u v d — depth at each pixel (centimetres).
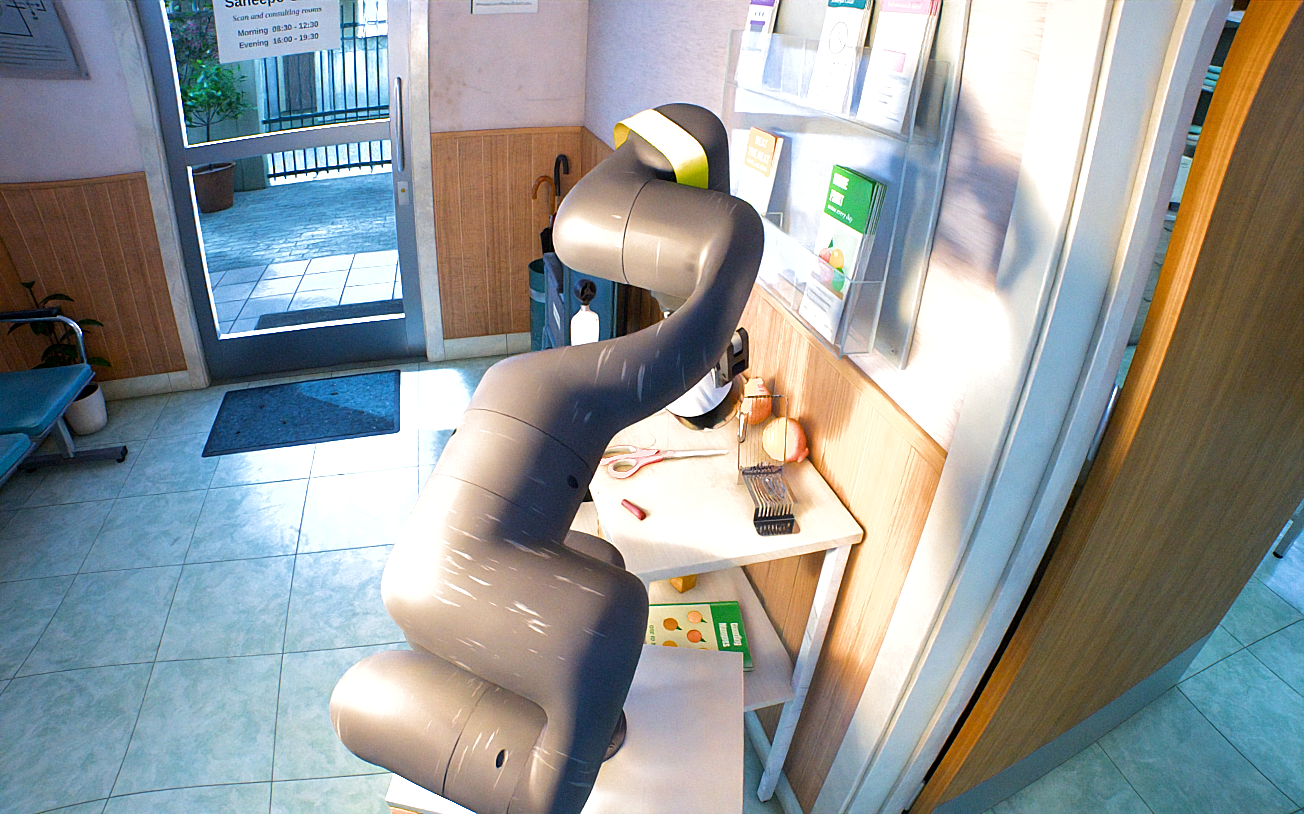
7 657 147.8
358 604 183.6
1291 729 152.5
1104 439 76.0
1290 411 96.0
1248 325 72.8
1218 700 161.0
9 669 144.9
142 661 153.3
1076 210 58.3
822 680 119.3
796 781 133.1
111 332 247.6
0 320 188.4
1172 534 95.4
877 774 107.1
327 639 171.4
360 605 183.4
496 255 290.1
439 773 36.9
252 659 161.3
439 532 34.6
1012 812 137.5
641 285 47.5
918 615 88.9
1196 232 59.7
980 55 66.5
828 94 89.7
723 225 42.8
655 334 39.6
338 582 189.7
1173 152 57.8
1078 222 58.7
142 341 254.9
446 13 232.9
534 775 36.6
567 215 45.7
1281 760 144.7
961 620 87.6
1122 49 50.1
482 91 253.6
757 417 121.2
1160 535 92.7
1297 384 91.4
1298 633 182.5
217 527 202.5
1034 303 64.2
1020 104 62.6
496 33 243.0
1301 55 51.1
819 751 122.1
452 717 37.9
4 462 153.6
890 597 96.5
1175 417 74.8
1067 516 104.2
